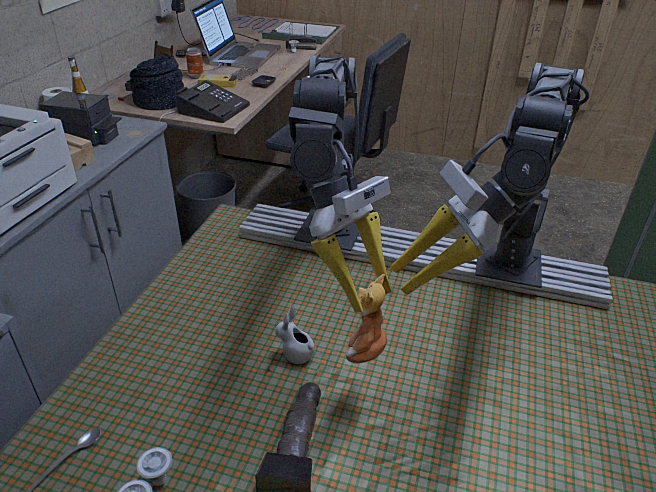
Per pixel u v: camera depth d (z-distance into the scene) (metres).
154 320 1.117
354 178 0.754
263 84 2.280
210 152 3.344
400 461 0.872
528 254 1.247
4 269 1.415
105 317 1.879
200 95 2.056
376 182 0.771
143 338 1.076
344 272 0.803
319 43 2.813
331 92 0.759
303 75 2.932
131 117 2.027
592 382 1.009
